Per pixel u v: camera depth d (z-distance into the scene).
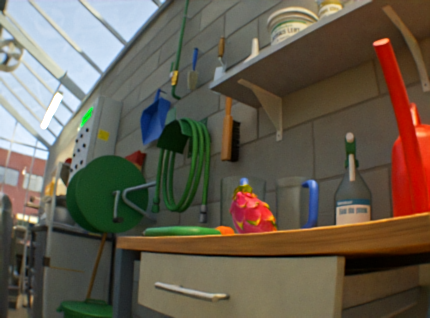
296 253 0.376
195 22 1.921
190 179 1.328
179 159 1.645
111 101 2.612
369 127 0.837
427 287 0.585
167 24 2.323
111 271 2.070
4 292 1.572
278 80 1.043
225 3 1.676
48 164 6.222
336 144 0.920
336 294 0.321
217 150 1.400
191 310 0.515
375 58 0.857
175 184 1.619
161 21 2.461
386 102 0.804
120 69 3.063
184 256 0.570
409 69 0.755
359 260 0.728
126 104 2.585
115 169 1.652
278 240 0.404
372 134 0.825
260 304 0.401
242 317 0.420
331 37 0.802
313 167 0.975
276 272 0.396
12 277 3.329
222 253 0.484
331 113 0.963
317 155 0.969
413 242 0.261
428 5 0.600
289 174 1.044
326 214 0.891
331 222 0.870
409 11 0.640
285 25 0.939
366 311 0.374
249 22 1.444
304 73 0.988
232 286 0.453
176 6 2.286
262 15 1.369
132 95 2.517
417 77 0.731
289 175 1.043
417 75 0.731
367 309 0.376
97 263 1.830
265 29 1.327
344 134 0.904
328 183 0.912
